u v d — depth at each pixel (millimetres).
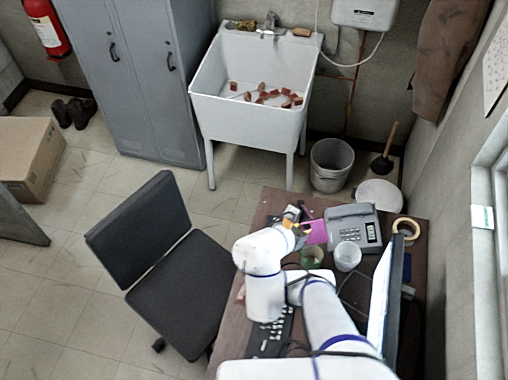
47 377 2155
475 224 1272
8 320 2322
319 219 1419
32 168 2609
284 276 1223
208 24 2389
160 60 2151
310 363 675
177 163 2868
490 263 1213
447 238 1495
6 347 2243
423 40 1774
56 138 2886
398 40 2237
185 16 2058
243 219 2652
